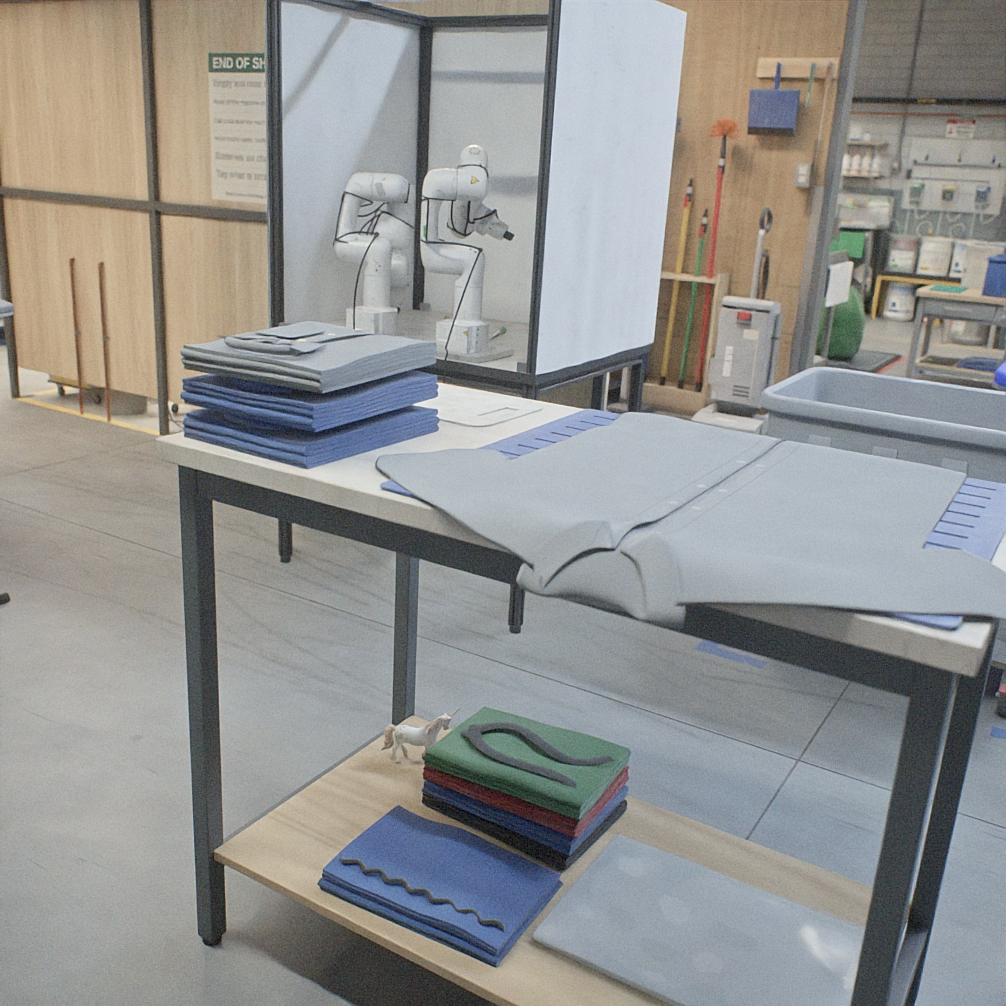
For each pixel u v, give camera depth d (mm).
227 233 4354
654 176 3115
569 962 1511
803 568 1092
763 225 5212
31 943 1749
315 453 1397
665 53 3008
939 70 9957
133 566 3323
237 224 4314
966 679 1529
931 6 9867
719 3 5349
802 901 1667
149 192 4492
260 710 2514
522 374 2769
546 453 1498
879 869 1093
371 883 1605
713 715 2611
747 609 1080
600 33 2656
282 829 1771
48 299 5061
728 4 5327
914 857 1071
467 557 1284
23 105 4825
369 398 1464
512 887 1617
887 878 1091
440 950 1520
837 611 1031
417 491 1296
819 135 5181
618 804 1840
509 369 2800
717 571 1087
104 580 3205
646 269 3202
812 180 5239
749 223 5533
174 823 2079
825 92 5186
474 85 3492
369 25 3301
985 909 1964
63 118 4706
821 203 5317
